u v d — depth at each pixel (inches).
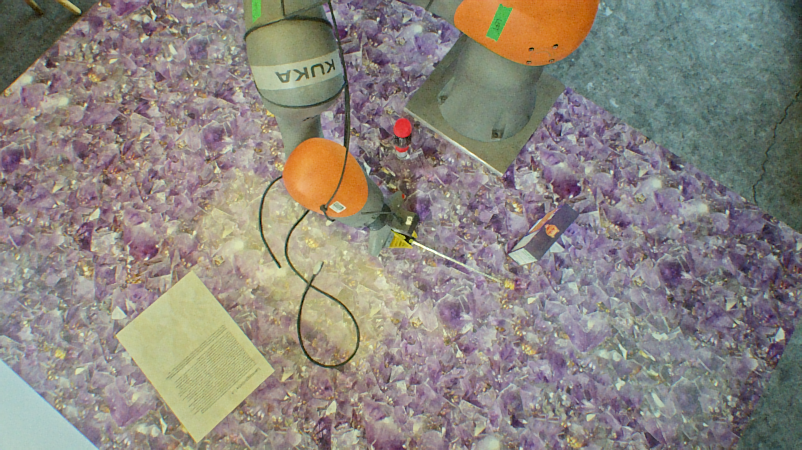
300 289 34.70
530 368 33.41
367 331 33.98
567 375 33.31
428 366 33.41
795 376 66.35
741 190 73.12
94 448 31.75
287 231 35.77
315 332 33.95
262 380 33.10
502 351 33.69
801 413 65.15
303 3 21.68
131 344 33.66
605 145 37.65
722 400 32.96
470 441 32.21
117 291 34.59
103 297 34.48
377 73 39.13
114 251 35.32
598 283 34.93
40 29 79.50
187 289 34.64
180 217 36.00
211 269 35.03
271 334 33.89
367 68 39.24
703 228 36.01
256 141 37.57
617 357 33.63
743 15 80.93
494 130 36.72
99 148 37.35
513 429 32.42
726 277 35.09
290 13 21.16
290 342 33.76
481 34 22.86
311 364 33.40
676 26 80.32
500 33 22.14
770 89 77.46
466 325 34.13
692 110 76.45
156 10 40.52
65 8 80.54
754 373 33.41
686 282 34.98
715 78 77.91
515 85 30.10
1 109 38.14
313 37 21.56
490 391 33.02
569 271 35.14
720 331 34.12
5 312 34.17
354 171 26.77
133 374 33.17
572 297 34.66
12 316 34.11
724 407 32.84
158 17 40.34
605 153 37.48
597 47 79.23
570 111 38.37
